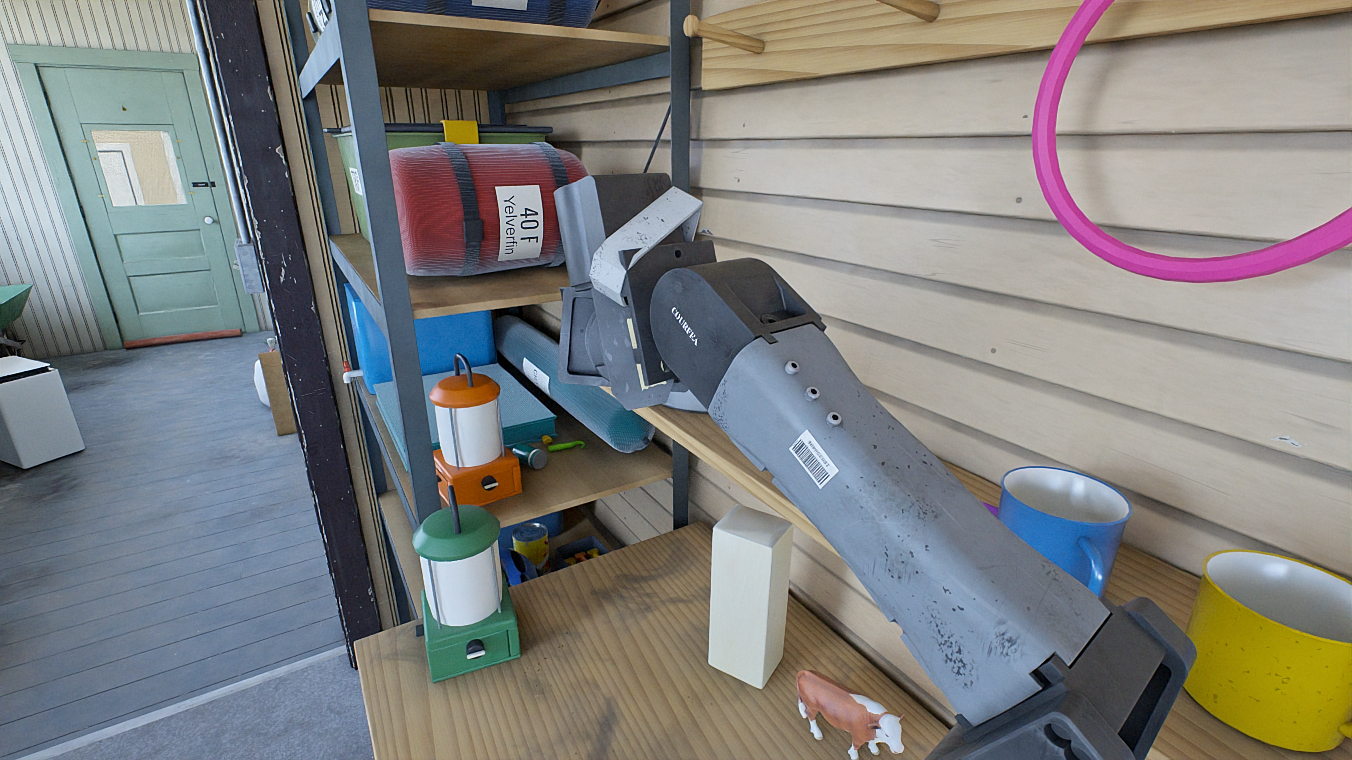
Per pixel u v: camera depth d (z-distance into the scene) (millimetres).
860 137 704
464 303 853
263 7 1392
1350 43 384
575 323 488
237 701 1836
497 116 1639
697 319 321
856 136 707
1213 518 484
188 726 1757
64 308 4816
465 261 966
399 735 736
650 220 365
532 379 1447
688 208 373
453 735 735
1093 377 541
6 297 4402
